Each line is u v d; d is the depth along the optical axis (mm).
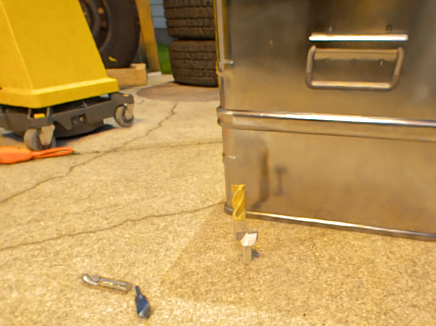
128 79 1825
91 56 932
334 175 471
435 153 417
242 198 434
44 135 814
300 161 472
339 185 479
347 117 415
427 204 461
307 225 531
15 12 740
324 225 522
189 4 1544
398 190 460
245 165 500
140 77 1834
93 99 1046
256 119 445
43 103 812
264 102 435
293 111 432
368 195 476
